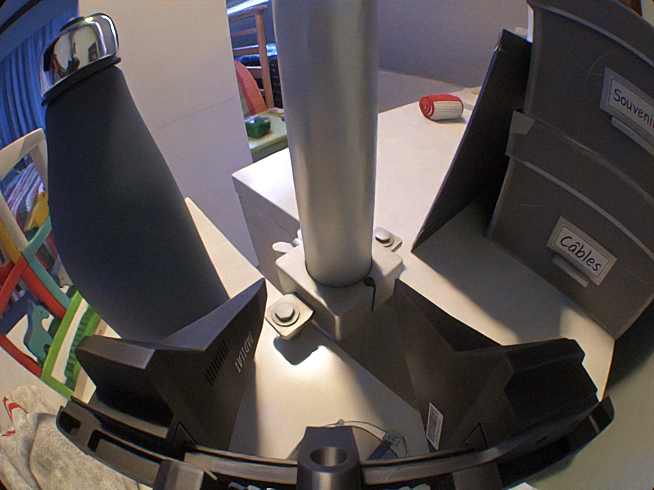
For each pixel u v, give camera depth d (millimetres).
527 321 188
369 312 199
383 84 1559
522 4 524
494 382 51
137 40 376
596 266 158
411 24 1032
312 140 117
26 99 956
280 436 146
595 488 59
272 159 401
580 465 109
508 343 178
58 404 132
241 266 252
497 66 127
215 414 73
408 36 1135
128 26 338
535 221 202
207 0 425
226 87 606
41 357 113
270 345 194
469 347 71
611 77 82
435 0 790
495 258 240
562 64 113
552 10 88
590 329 167
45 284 131
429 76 1370
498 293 212
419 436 140
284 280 205
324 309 175
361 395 165
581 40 87
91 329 182
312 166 127
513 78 158
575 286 185
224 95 615
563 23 90
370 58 97
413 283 228
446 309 207
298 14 79
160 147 564
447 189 219
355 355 270
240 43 2156
